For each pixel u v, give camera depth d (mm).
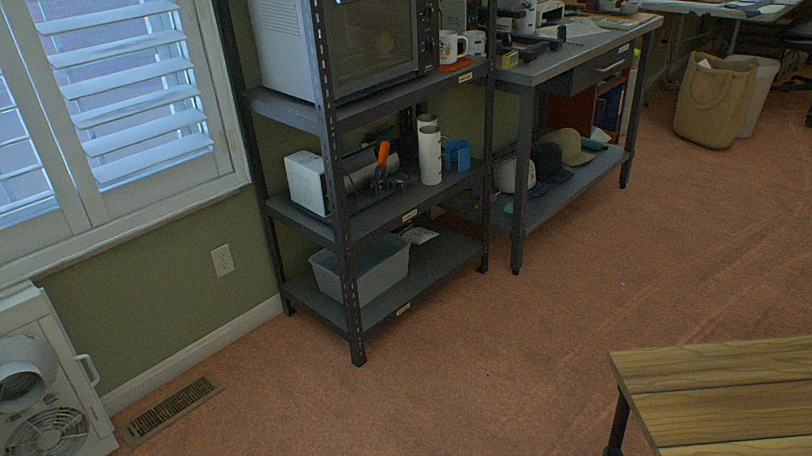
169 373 1981
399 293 2119
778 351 1338
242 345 2126
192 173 1746
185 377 2002
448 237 2428
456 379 1927
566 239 2615
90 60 1403
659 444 1141
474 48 2050
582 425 1743
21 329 1429
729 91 3142
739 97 3120
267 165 1998
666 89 4251
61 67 1362
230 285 2061
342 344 2102
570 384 1883
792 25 3561
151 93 1622
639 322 2118
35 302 1430
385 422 1791
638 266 2412
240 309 2134
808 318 2089
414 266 2261
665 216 2738
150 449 1751
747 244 2506
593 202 2888
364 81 1605
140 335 1861
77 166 1494
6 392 1526
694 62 3292
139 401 1918
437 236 2439
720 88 3191
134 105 1552
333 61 1501
